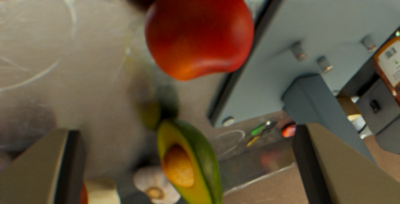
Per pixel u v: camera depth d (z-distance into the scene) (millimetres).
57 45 183
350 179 64
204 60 203
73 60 202
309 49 372
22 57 173
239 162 575
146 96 292
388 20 413
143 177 389
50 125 238
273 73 374
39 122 227
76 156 51
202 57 201
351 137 431
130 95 276
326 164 65
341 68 470
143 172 391
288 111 470
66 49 191
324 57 405
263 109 445
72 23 178
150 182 389
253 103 412
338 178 63
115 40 213
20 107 202
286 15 292
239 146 546
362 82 610
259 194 617
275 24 295
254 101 409
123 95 270
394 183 67
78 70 213
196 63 202
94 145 302
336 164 66
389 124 648
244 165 578
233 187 552
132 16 205
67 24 176
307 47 365
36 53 178
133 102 287
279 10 280
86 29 189
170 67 203
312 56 391
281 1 273
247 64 328
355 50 441
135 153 366
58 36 179
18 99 196
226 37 202
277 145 633
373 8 365
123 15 199
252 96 394
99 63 221
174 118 339
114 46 217
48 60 188
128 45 225
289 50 350
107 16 191
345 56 441
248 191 607
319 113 416
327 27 350
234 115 410
